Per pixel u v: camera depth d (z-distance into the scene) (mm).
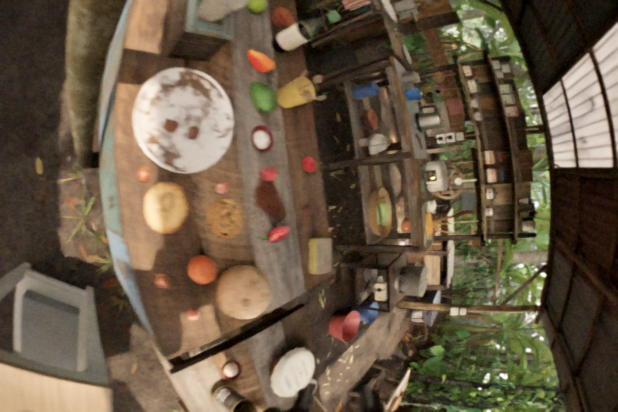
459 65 1538
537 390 1511
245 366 614
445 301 5017
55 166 686
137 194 350
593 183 778
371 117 2092
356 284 2245
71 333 528
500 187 1676
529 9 946
